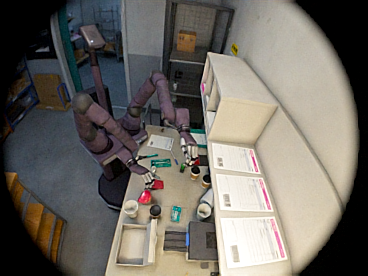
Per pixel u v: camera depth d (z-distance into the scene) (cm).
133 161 86.7
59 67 250.8
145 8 192.4
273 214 53.3
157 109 309.0
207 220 95.1
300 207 43.9
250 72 85.2
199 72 254.7
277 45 66.6
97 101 111.1
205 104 94.1
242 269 40.3
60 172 198.1
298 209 44.5
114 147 114.5
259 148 72.7
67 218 159.8
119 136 80.9
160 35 217.2
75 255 135.8
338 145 35.7
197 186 111.2
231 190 58.5
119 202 158.4
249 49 97.1
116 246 78.8
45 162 204.7
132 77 264.8
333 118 38.0
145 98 107.2
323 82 41.7
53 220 134.1
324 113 41.3
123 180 176.5
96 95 107.9
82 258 135.4
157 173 114.9
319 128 42.9
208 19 199.9
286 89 59.8
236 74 79.5
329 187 35.0
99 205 176.5
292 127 52.3
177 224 91.5
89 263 133.6
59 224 148.3
